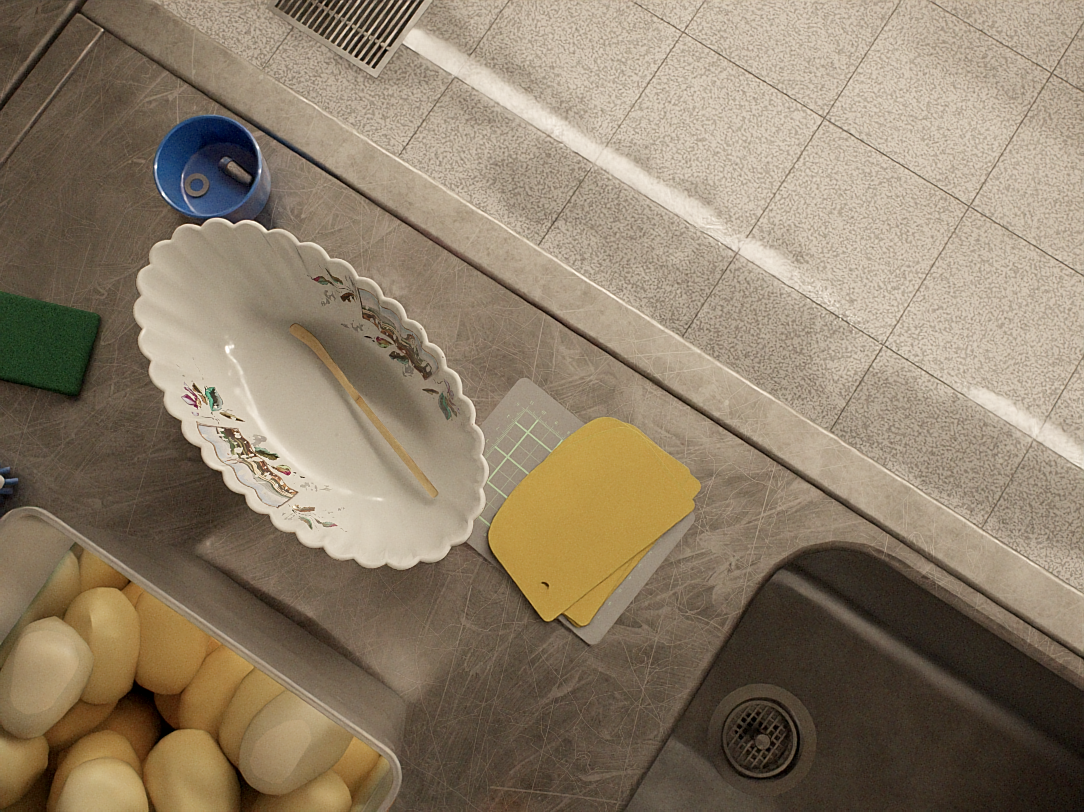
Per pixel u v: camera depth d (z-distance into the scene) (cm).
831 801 100.3
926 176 168.6
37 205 78.1
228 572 74.0
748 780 100.5
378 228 77.8
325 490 72.6
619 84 171.0
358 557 63.7
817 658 102.3
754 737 100.3
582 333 76.3
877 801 100.3
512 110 170.4
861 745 101.0
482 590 73.8
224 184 77.8
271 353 74.8
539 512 73.8
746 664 102.2
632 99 170.7
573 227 167.4
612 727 72.4
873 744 101.1
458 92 170.9
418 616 73.5
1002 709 100.5
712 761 100.8
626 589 73.5
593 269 166.4
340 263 67.5
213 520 74.6
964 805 100.2
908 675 102.0
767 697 101.7
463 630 73.4
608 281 166.1
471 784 71.8
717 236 167.2
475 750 72.2
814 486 74.9
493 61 171.7
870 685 101.9
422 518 70.8
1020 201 168.0
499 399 75.9
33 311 75.7
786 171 168.8
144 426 75.6
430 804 71.6
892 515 74.2
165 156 75.1
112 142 78.8
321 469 73.4
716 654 73.3
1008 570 73.6
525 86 171.0
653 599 73.7
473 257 77.0
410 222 77.5
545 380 76.1
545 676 72.9
